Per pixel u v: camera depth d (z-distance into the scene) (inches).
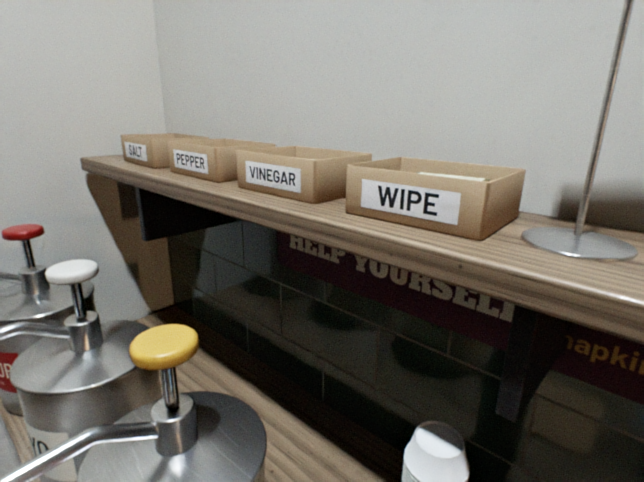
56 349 19.04
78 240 31.23
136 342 12.38
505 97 15.78
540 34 14.53
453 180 11.97
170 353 11.90
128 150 26.83
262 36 24.09
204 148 20.45
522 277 9.79
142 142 24.92
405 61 18.27
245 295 29.59
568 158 14.79
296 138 24.04
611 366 14.33
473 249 11.21
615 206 14.15
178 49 30.42
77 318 18.85
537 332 10.97
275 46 23.55
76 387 16.91
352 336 22.93
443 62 17.12
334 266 22.65
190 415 13.25
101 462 13.27
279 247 25.62
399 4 17.87
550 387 15.97
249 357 30.51
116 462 13.19
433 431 15.59
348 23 19.86
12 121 26.67
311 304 24.75
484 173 15.12
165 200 26.98
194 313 35.92
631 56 12.98
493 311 16.87
